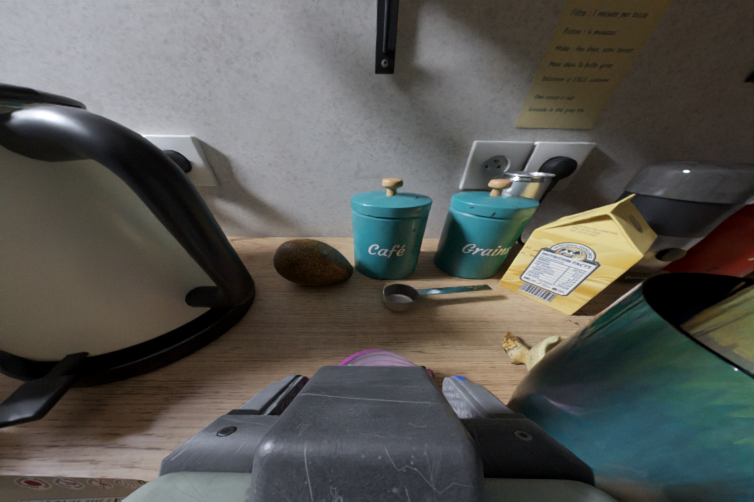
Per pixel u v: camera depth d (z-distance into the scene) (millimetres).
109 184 126
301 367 174
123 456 124
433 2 213
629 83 258
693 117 283
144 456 124
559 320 226
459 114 279
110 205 127
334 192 353
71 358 141
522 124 286
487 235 240
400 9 216
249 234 413
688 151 312
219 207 372
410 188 349
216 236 122
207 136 295
